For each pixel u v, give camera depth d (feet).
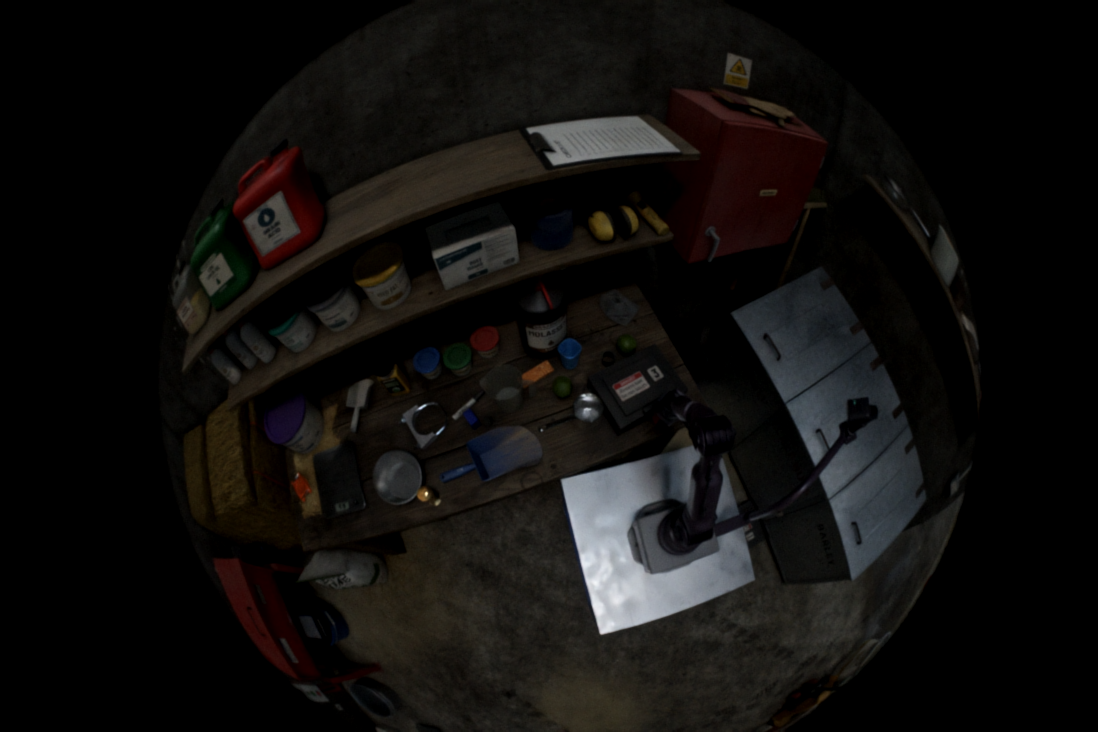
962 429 2.246
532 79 2.132
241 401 2.632
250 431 3.293
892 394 3.961
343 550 4.807
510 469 3.620
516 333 4.543
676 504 3.713
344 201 2.231
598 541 3.730
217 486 2.658
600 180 3.374
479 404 4.160
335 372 4.057
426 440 3.890
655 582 3.515
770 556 5.831
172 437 2.463
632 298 4.767
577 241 3.300
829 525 3.990
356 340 2.906
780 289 4.991
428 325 4.271
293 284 2.786
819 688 3.019
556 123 2.557
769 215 3.410
